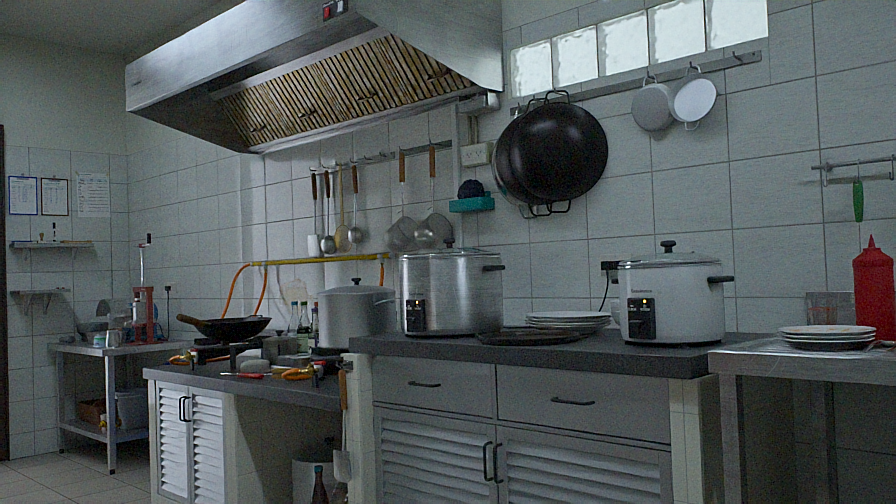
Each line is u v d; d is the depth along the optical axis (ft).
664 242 6.304
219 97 12.259
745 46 7.017
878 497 6.248
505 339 6.554
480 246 9.384
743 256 7.039
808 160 6.628
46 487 12.794
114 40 15.938
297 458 9.521
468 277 7.521
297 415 10.297
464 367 7.015
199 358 10.839
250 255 13.216
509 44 9.031
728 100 7.136
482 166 9.346
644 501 5.713
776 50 6.817
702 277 5.937
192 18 14.694
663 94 7.429
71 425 14.896
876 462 6.258
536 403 6.420
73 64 16.179
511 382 6.615
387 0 7.756
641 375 5.609
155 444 11.236
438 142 9.863
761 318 6.924
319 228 11.767
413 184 10.238
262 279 12.943
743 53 7.031
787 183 6.755
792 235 6.725
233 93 11.967
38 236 15.513
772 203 6.849
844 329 5.372
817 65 6.572
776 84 6.825
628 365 5.683
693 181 7.386
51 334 15.608
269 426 9.973
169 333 15.458
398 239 10.204
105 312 15.004
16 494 12.425
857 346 5.168
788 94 6.745
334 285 11.500
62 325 15.766
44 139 15.686
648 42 7.796
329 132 11.418
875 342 4.936
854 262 5.400
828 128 6.509
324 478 9.303
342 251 11.356
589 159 7.932
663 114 7.463
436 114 9.920
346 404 7.877
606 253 8.090
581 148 7.889
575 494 6.181
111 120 16.708
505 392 6.664
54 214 15.727
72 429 14.769
